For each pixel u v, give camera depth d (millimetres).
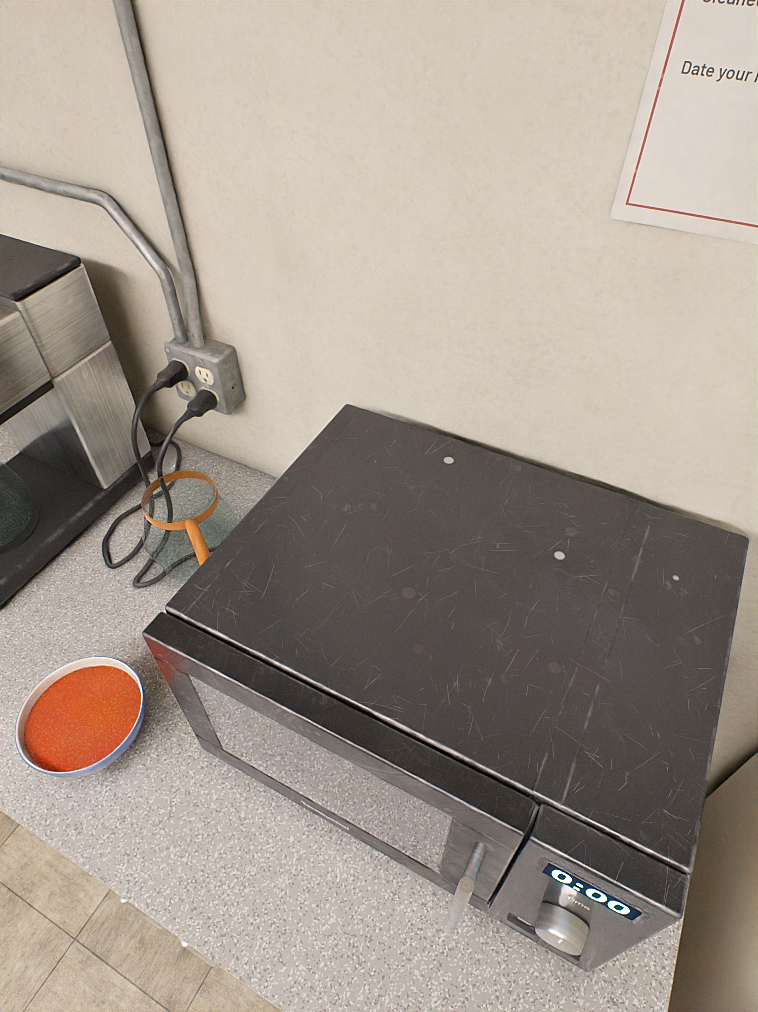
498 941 667
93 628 927
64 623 933
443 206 660
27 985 1373
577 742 517
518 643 580
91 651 901
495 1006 631
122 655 897
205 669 570
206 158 760
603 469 786
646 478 765
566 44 520
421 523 679
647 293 621
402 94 606
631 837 469
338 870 713
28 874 1518
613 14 493
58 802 763
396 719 531
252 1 615
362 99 627
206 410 976
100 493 1051
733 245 559
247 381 1001
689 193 546
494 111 578
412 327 781
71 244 983
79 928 1443
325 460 746
